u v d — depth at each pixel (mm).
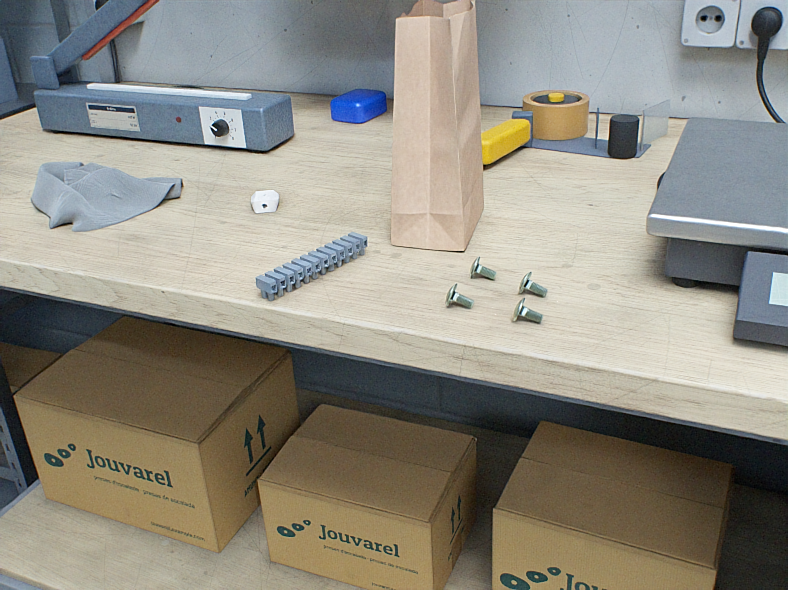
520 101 1407
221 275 900
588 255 899
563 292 828
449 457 1364
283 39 1536
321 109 1467
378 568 1332
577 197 1046
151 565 1439
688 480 1200
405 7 1414
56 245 994
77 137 1388
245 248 959
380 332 789
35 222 1062
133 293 904
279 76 1574
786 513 1474
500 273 871
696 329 753
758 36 1153
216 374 1505
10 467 1818
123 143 1345
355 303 829
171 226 1028
